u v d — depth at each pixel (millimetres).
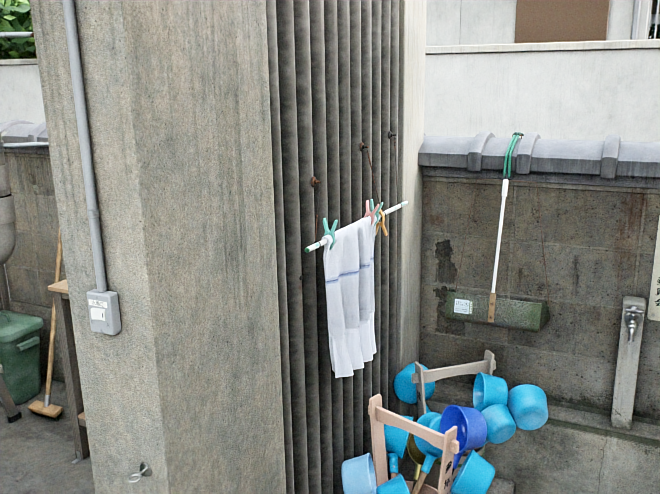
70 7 958
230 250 1248
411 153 2217
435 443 1817
